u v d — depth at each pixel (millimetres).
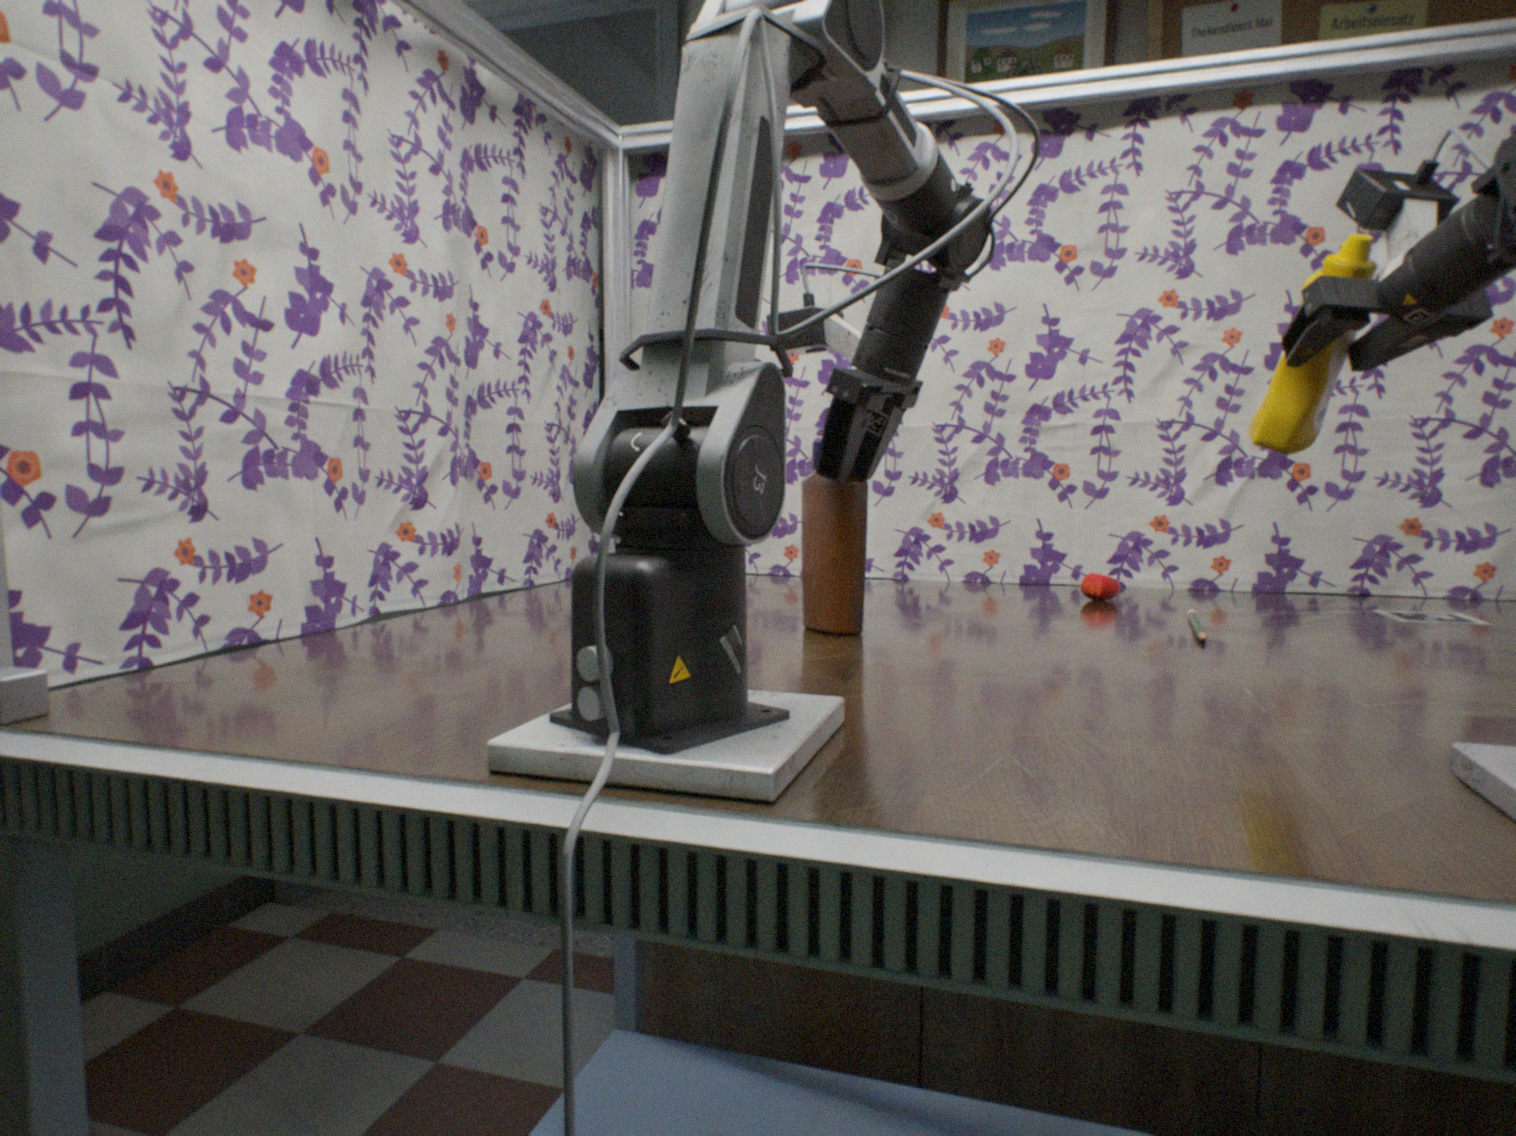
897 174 683
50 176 631
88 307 657
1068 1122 1226
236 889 2275
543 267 1222
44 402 630
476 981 2003
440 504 1034
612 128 1297
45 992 581
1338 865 348
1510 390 1069
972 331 1236
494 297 1140
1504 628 887
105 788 477
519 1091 1646
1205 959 325
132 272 684
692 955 1558
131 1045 1777
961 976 349
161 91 705
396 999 1934
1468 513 1092
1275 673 685
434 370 1019
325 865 436
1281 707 584
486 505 1148
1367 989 308
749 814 402
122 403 680
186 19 726
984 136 1213
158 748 502
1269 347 1134
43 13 623
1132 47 1636
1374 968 309
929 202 706
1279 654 757
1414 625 904
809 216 1296
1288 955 317
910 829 383
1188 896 329
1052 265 1211
